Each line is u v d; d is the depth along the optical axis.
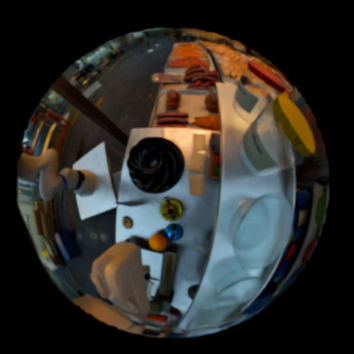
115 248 0.127
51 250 1.186
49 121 1.808
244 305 0.119
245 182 0.183
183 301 0.403
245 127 0.192
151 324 0.454
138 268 0.133
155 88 1.575
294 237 0.495
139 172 0.412
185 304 0.397
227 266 0.168
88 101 0.329
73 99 0.243
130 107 1.586
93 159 0.659
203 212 0.455
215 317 0.136
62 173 0.407
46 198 0.285
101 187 0.624
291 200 0.142
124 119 1.567
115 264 0.097
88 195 0.625
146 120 1.501
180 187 0.479
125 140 0.736
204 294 0.164
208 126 0.673
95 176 0.640
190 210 0.463
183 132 0.504
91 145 1.618
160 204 0.483
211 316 0.141
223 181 0.189
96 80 2.096
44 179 0.273
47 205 1.427
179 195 0.476
